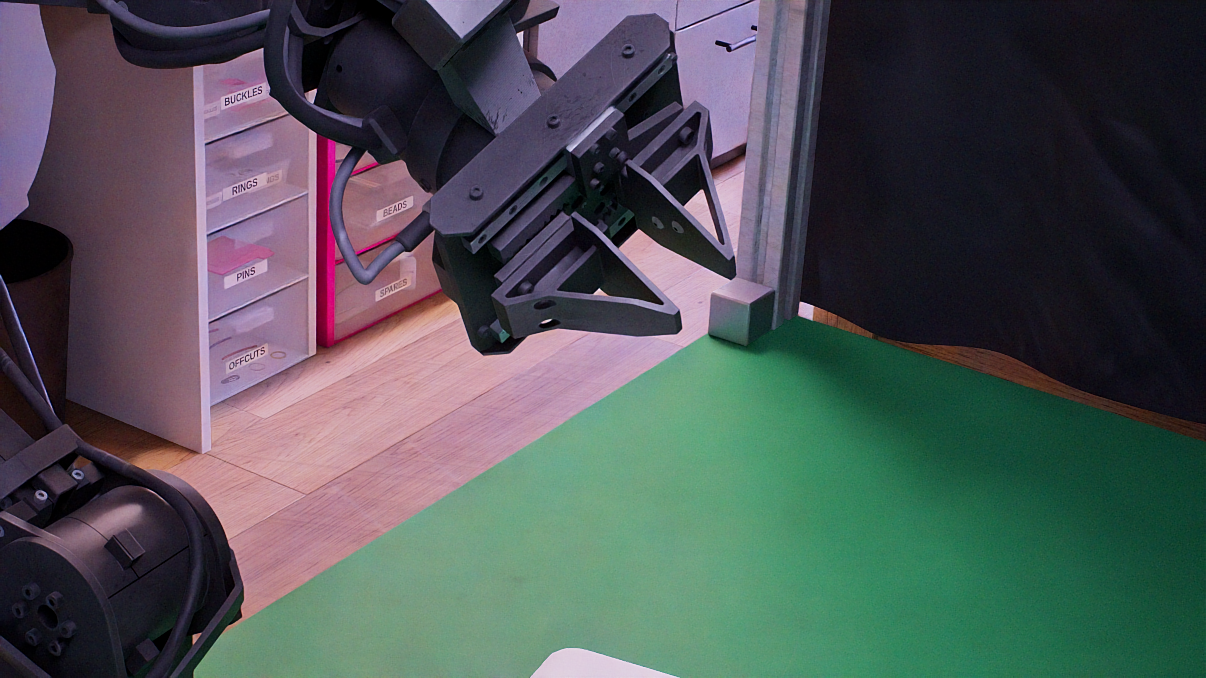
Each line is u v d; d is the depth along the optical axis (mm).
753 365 1640
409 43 725
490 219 739
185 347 2953
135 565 973
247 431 3075
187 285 2911
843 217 1700
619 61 754
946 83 1608
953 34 1593
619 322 759
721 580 1354
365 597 1312
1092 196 1577
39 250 3005
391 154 783
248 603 2669
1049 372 1650
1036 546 1415
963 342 1692
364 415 3140
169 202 2878
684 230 765
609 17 3581
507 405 3196
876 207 1670
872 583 1361
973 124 1619
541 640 1280
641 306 746
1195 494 1493
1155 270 1569
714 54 3917
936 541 1414
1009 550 1408
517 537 1387
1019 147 1617
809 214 1723
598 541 1389
